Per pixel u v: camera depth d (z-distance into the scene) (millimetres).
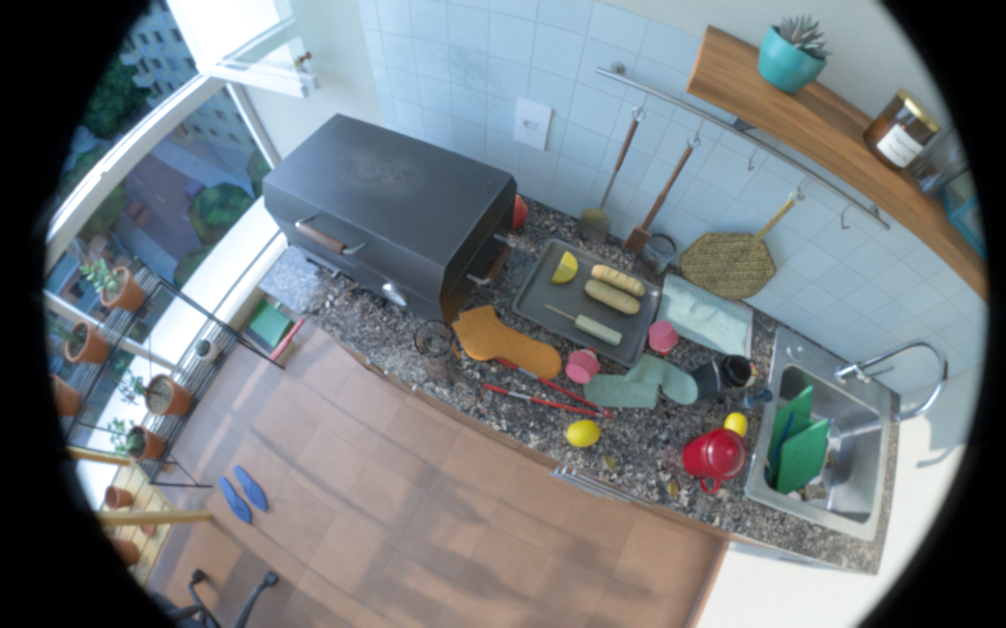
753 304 904
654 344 800
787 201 563
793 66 323
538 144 817
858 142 347
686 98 568
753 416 773
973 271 287
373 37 735
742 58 396
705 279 831
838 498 797
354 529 1332
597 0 497
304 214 629
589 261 915
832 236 613
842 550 615
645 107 625
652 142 682
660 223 852
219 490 1307
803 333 881
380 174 647
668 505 676
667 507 674
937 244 307
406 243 582
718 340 846
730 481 702
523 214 906
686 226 817
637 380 779
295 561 1227
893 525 623
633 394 776
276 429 1479
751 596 994
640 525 1430
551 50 610
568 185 896
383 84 862
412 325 813
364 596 1203
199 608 727
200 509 1246
